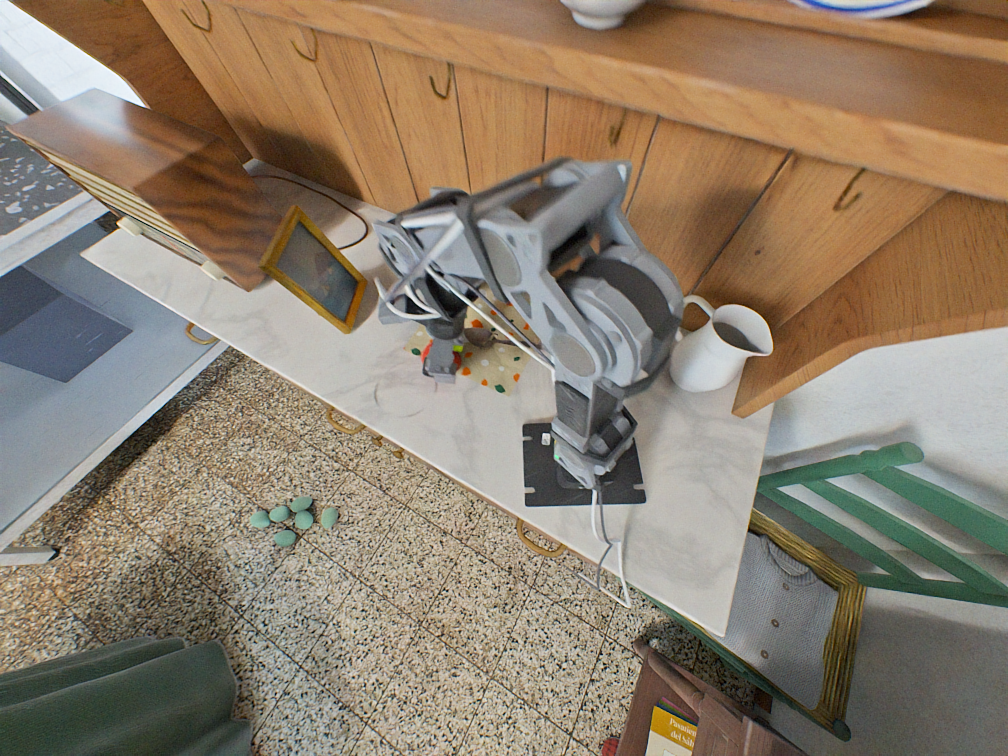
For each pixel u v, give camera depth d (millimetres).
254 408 1559
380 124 565
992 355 405
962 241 268
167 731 836
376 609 1196
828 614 763
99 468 1437
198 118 738
